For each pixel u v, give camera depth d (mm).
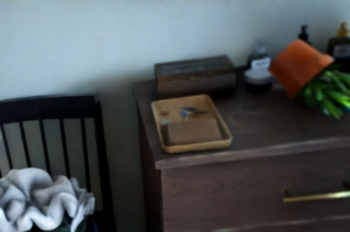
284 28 1210
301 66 946
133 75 1306
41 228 1076
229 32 1222
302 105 1001
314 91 937
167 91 1133
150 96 1189
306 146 879
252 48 1245
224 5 1181
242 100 1074
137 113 1353
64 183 1170
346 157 904
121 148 1454
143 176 1434
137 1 1184
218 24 1211
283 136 908
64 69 1303
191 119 1031
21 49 1274
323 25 1201
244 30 1217
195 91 1124
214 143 900
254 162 920
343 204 974
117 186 1545
